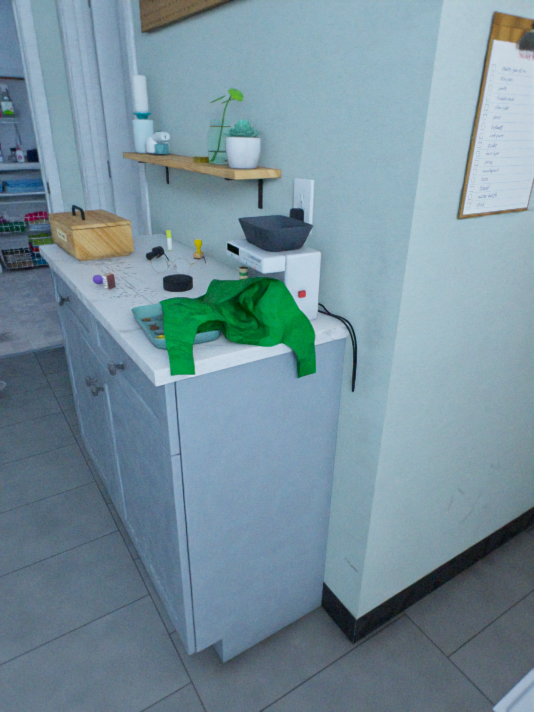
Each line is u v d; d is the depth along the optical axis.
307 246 1.118
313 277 1.018
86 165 2.615
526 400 1.356
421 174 0.819
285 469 1.130
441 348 1.041
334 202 1.007
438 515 1.332
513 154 0.911
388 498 1.157
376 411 1.043
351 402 1.109
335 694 1.224
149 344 0.936
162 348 0.908
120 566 1.567
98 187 2.678
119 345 1.088
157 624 1.388
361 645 1.341
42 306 3.751
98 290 1.231
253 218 1.076
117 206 2.739
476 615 1.429
